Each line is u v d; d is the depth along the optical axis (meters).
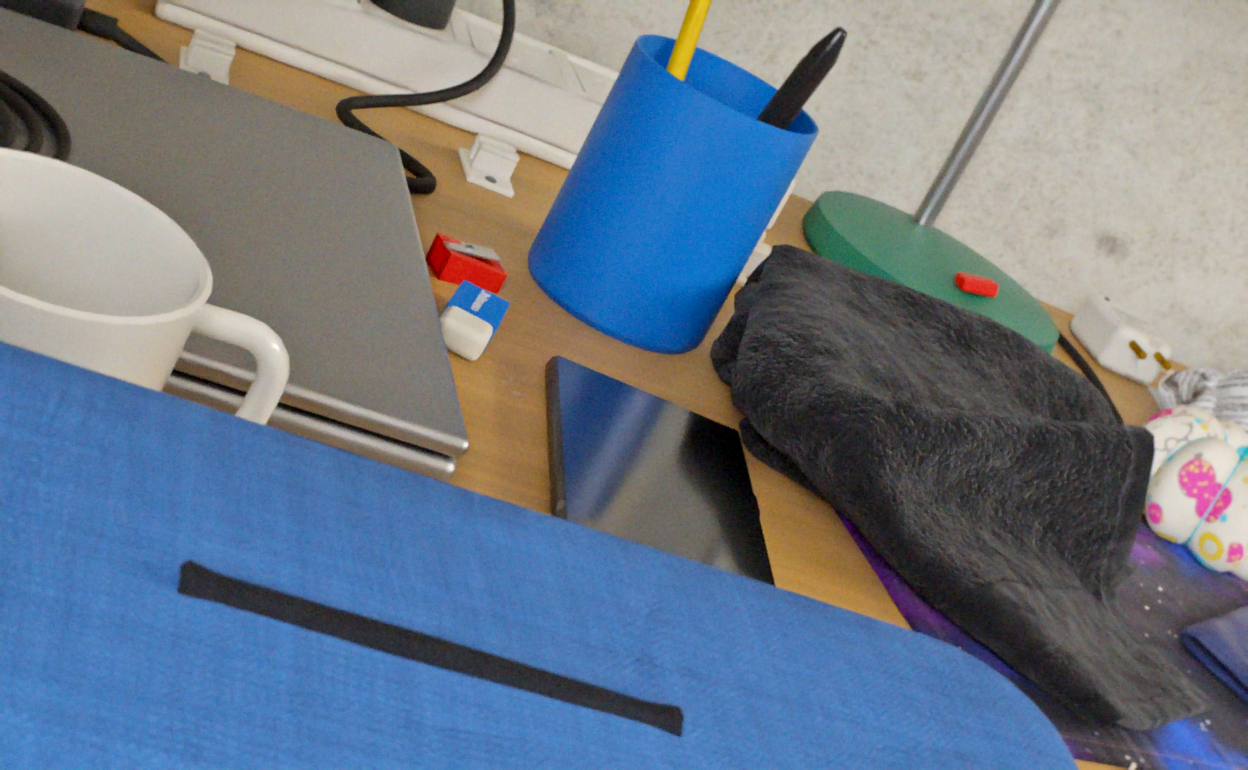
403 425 0.498
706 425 0.622
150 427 0.279
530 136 0.817
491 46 0.807
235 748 0.226
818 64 0.622
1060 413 0.711
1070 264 1.043
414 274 0.588
